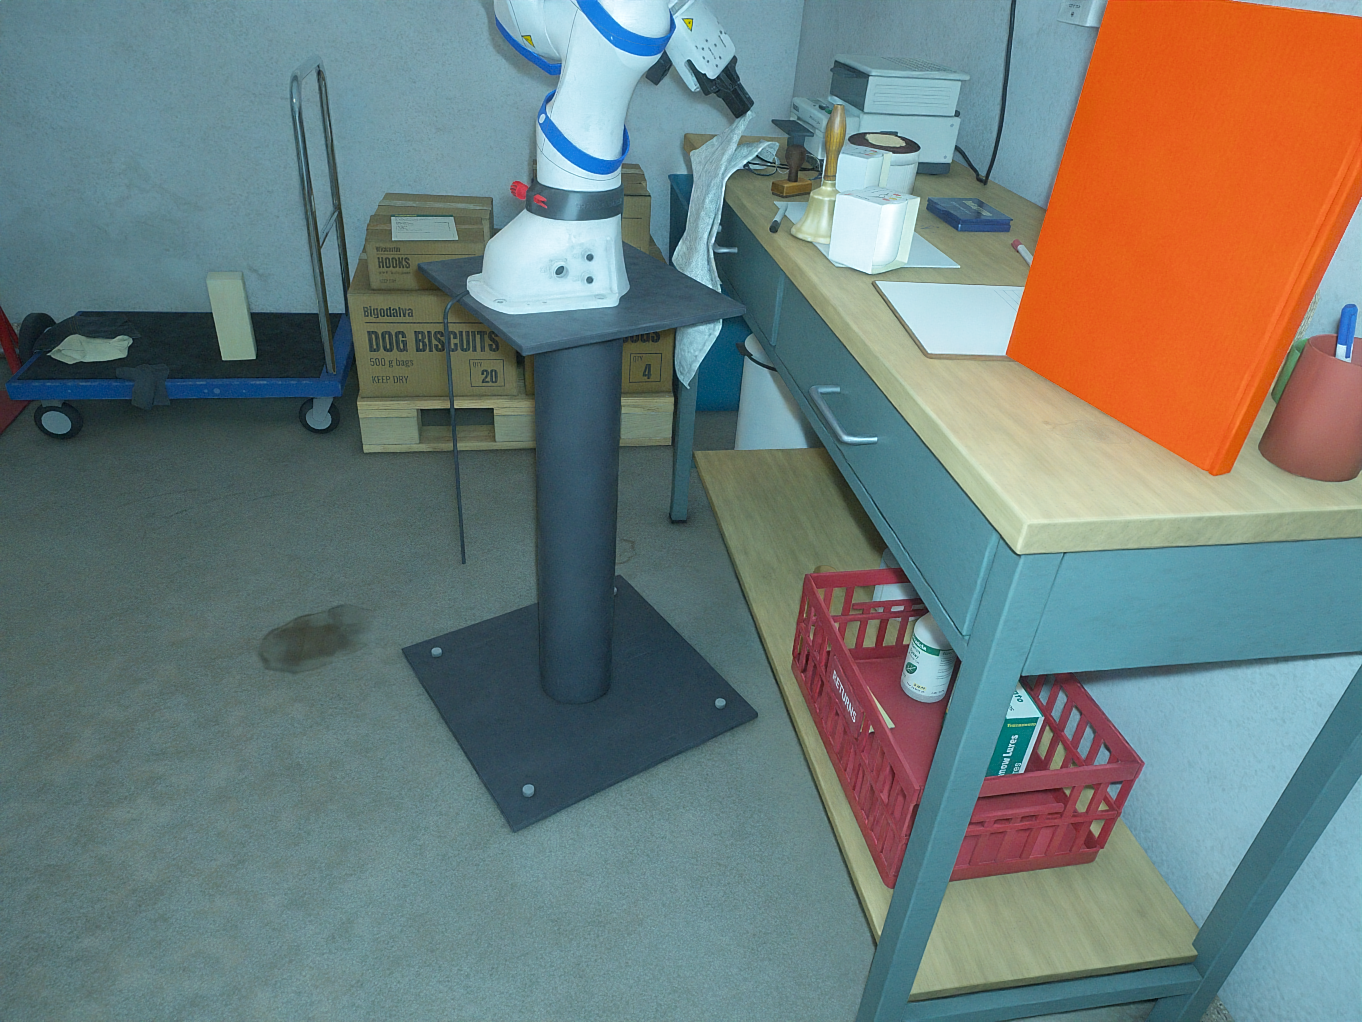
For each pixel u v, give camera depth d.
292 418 2.496
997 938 1.126
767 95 2.676
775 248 1.217
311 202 2.125
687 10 1.366
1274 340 0.668
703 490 2.330
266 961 1.234
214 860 1.354
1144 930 1.151
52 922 1.262
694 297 1.290
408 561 1.993
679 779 1.538
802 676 1.450
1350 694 0.911
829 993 1.248
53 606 1.795
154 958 1.228
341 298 2.769
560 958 1.263
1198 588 0.751
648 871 1.386
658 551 2.090
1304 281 0.643
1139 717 1.303
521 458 2.402
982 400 0.823
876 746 1.173
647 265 1.395
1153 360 0.759
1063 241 0.819
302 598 1.865
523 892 1.343
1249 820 1.118
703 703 1.674
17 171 2.448
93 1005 1.174
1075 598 0.732
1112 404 0.803
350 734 1.572
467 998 1.209
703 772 1.554
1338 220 0.622
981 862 1.212
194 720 1.576
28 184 2.469
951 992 1.075
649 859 1.404
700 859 1.410
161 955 1.232
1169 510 0.680
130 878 1.323
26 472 2.183
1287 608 0.783
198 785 1.464
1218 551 0.732
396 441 2.368
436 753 1.549
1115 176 0.761
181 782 1.467
